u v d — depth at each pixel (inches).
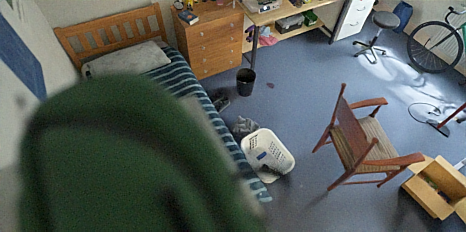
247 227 11.05
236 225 11.00
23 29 63.31
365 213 96.62
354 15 139.27
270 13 111.57
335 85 132.26
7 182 20.86
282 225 92.95
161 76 102.46
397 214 96.92
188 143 13.12
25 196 11.36
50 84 65.76
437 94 131.82
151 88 15.23
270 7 111.77
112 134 13.07
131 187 10.65
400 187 102.95
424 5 145.19
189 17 103.71
